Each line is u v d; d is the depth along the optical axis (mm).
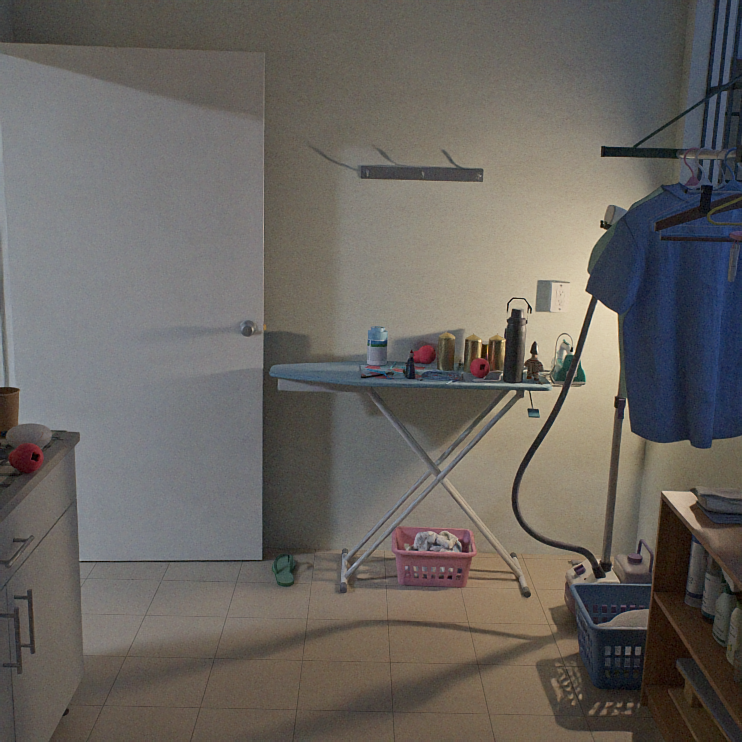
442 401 4101
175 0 3733
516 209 3921
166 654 3336
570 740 2914
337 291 3992
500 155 3873
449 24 3759
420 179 3887
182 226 3756
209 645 3404
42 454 2475
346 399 4096
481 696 3135
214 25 3754
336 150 3864
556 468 4172
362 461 4159
